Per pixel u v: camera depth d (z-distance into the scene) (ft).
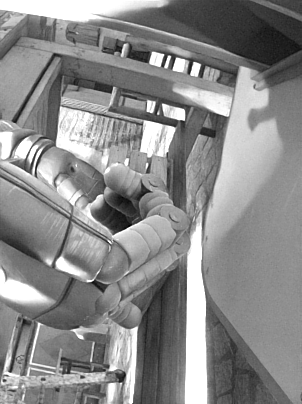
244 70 1.517
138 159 3.428
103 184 1.414
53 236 0.307
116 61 3.168
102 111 15.307
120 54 4.368
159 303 2.815
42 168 1.295
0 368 3.240
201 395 3.046
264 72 1.146
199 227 4.408
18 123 2.331
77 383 6.478
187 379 3.514
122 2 0.881
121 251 0.335
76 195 1.251
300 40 0.833
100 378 6.800
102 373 6.981
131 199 0.447
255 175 1.203
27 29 3.262
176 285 2.450
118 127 14.992
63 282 0.333
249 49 1.003
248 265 1.106
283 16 0.737
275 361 0.810
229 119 1.611
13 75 2.631
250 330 0.983
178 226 0.395
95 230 0.326
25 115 2.403
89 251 0.313
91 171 1.401
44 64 2.839
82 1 0.917
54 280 0.331
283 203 0.972
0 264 0.323
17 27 2.946
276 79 1.117
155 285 2.994
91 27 22.533
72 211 0.326
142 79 3.194
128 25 1.033
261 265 1.021
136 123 15.638
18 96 2.465
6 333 3.502
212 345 3.156
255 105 1.320
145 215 0.421
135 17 0.968
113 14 0.976
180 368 2.000
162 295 2.839
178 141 3.509
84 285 0.339
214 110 3.388
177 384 1.930
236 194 1.341
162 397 2.117
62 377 6.522
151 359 2.636
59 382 6.348
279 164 1.043
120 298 0.380
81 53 3.123
